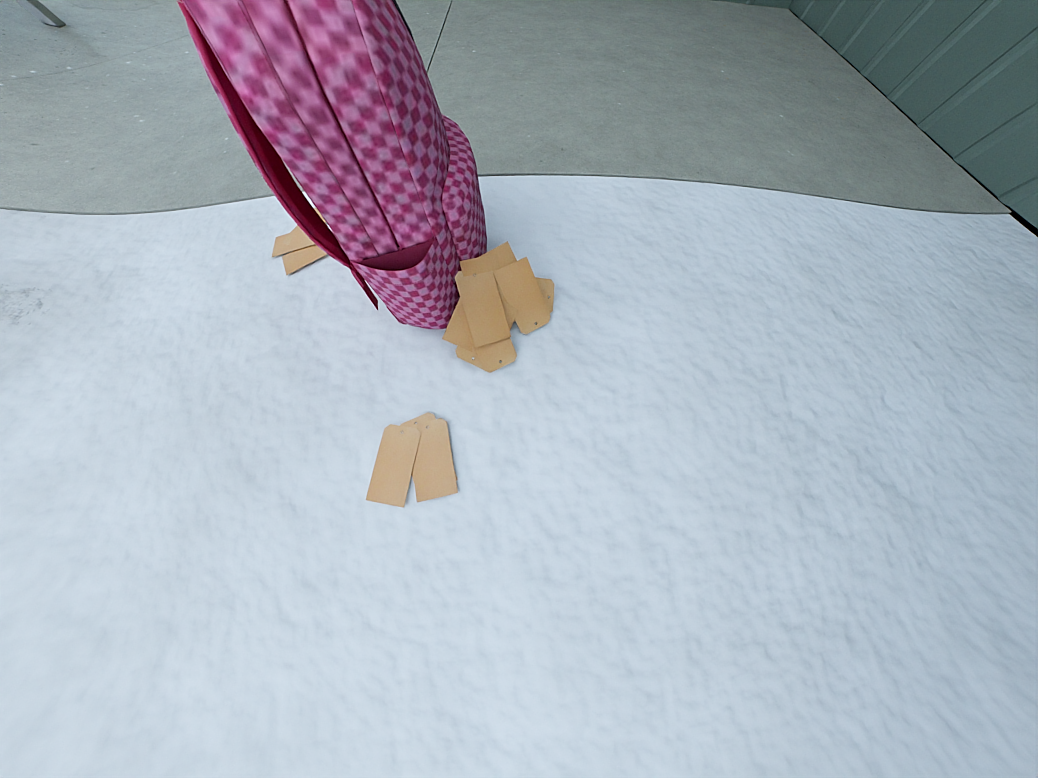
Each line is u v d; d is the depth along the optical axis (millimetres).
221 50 153
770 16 1220
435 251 334
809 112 853
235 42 153
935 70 848
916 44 886
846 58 1073
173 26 912
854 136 820
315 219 309
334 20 161
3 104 678
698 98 815
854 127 844
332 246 332
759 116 806
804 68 999
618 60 885
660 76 856
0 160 605
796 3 1250
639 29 1020
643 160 670
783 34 1134
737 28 1116
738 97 843
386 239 306
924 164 792
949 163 804
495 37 923
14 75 725
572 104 752
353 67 178
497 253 430
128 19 901
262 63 159
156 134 679
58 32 826
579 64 856
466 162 342
